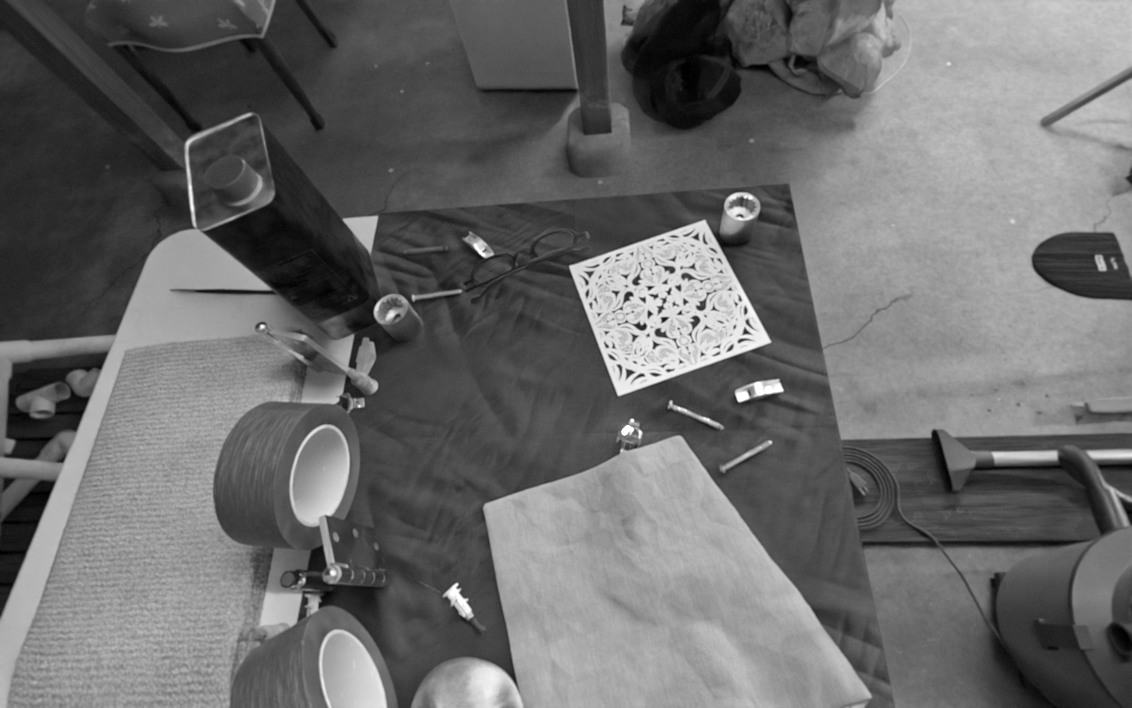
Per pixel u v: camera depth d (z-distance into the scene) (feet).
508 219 2.031
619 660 1.379
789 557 1.443
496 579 1.504
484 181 6.103
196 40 5.641
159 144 5.849
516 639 1.425
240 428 1.372
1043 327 4.666
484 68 6.293
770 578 1.376
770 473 1.538
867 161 5.611
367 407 1.771
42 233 6.573
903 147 5.633
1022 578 3.488
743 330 1.732
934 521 4.021
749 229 1.798
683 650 1.363
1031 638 3.279
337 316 1.788
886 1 5.782
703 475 1.507
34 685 1.455
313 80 7.197
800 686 1.289
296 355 1.724
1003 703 3.627
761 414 1.612
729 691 1.303
